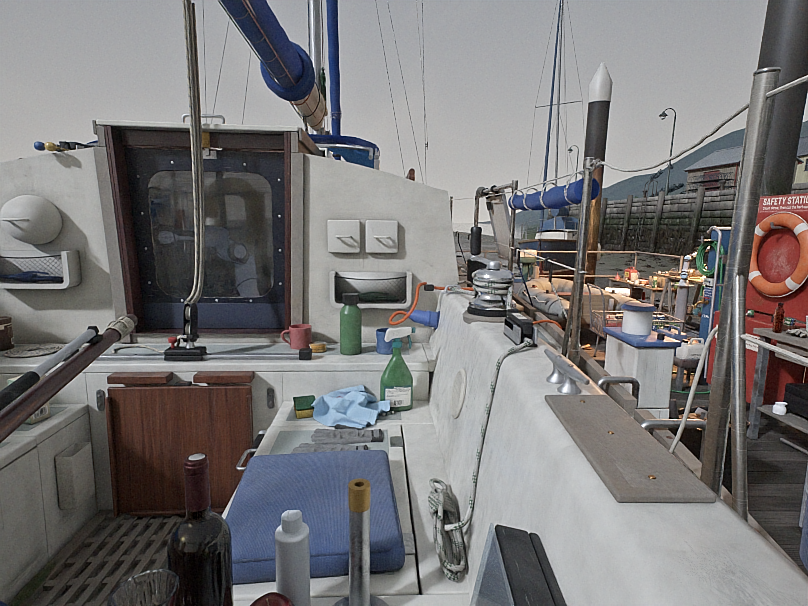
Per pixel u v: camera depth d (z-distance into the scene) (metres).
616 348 2.308
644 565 0.376
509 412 0.801
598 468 0.497
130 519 1.632
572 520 0.487
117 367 1.621
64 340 1.876
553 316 6.415
